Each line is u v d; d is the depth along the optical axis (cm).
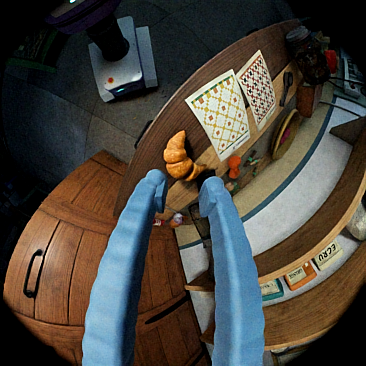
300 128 17.9
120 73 22.7
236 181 35.2
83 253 17.5
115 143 71.0
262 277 8.9
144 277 29.0
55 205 16.5
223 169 27.0
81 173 38.8
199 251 47.9
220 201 8.1
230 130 17.4
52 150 38.1
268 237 23.2
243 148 22.5
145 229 5.6
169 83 47.3
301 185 17.5
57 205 17.5
